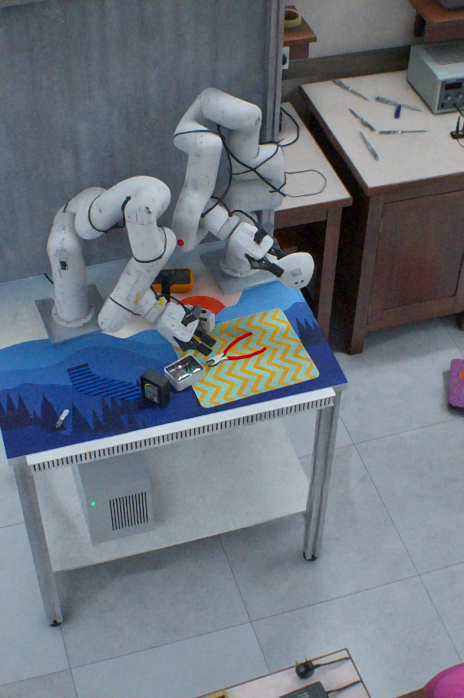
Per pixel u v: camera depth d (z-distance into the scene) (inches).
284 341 122.30
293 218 149.08
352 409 162.14
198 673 131.26
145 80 115.06
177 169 124.82
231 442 145.13
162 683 130.18
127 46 111.45
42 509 136.70
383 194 148.07
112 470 128.17
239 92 119.92
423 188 149.93
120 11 108.31
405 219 153.33
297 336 123.04
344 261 167.96
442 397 164.18
